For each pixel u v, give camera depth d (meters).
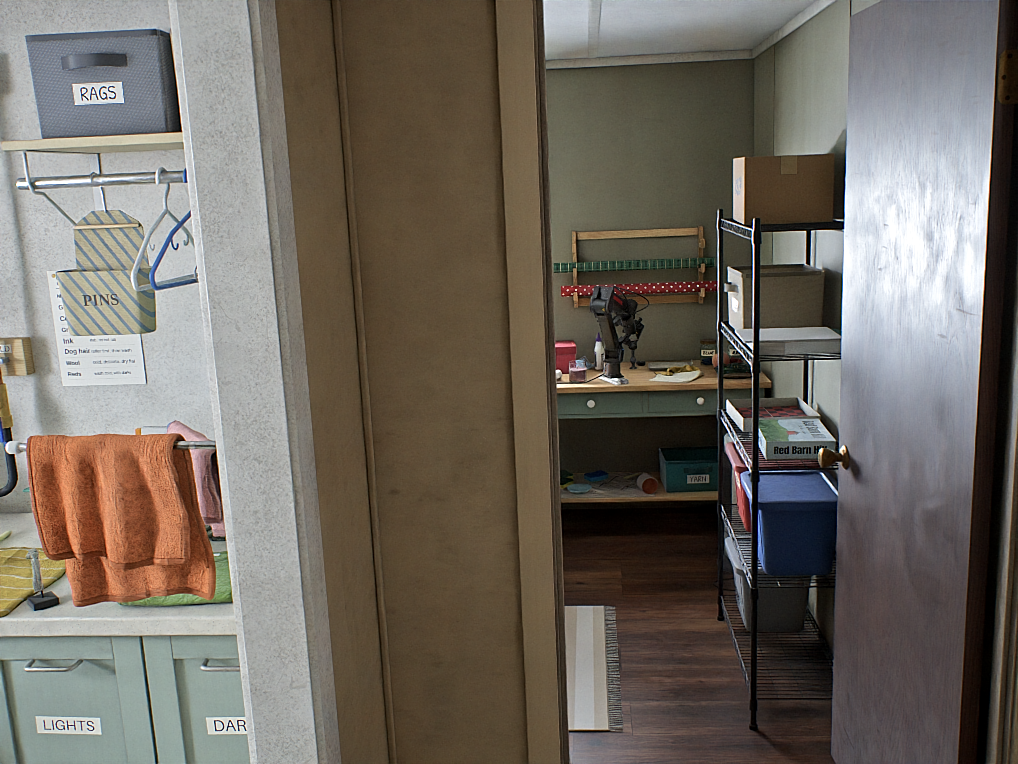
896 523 2.235
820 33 3.260
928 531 2.049
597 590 4.056
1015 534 1.755
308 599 1.383
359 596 1.707
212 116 1.249
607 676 3.348
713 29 3.844
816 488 3.024
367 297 1.731
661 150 4.656
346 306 1.671
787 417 3.237
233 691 1.891
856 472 2.508
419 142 1.669
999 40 1.667
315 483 1.401
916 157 2.038
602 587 4.083
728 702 3.161
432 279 1.716
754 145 4.599
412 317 1.732
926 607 2.075
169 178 2.002
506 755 1.896
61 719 1.931
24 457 2.457
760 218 2.972
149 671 1.886
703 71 4.569
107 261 2.091
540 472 1.760
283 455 1.336
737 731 2.996
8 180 2.315
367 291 1.728
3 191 2.321
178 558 1.489
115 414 2.416
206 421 2.403
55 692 1.920
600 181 4.705
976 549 1.852
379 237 1.707
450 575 1.827
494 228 1.690
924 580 2.081
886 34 2.182
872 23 2.268
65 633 1.854
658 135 4.642
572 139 4.675
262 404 1.324
